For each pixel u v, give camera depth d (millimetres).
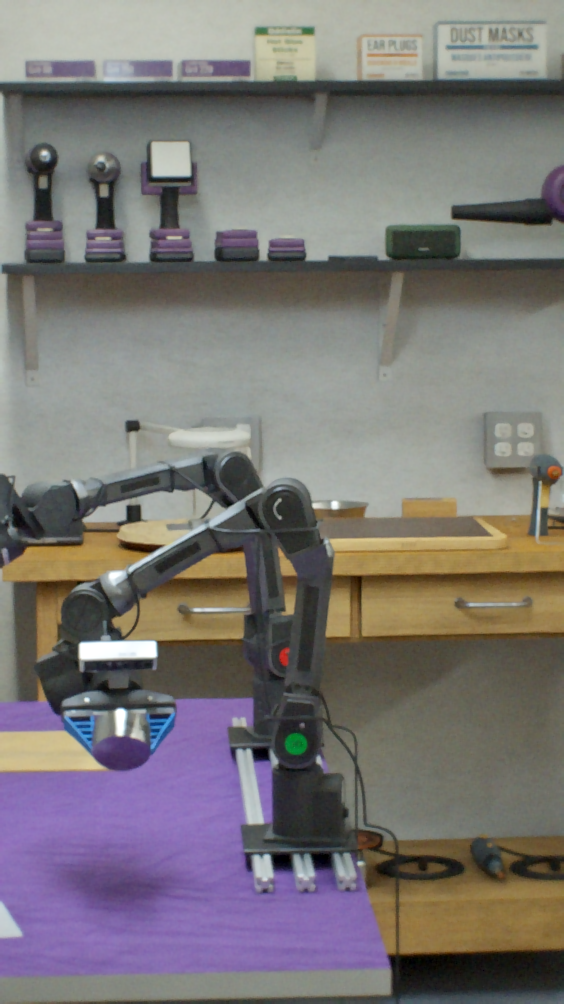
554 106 5127
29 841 3171
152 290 5102
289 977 2606
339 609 4649
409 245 5030
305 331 5135
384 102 5099
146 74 4887
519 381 5181
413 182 5121
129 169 5073
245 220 5102
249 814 3221
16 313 5085
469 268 4864
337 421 5160
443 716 5244
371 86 4892
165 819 3285
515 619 4677
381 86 4893
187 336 5117
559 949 5144
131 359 5113
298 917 2808
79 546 4732
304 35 4937
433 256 5038
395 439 5174
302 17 5068
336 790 3044
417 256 5037
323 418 5157
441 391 5171
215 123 5076
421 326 5153
